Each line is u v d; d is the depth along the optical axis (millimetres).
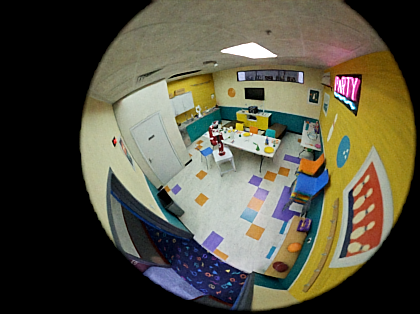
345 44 344
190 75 3503
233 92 5003
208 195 2395
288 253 867
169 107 2327
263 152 2549
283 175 2798
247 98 4746
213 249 1247
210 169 3157
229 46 1059
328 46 596
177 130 2758
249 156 3565
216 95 5615
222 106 5836
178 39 451
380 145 305
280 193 2347
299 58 1711
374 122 398
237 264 986
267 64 3434
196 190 2503
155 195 1565
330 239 457
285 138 4296
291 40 771
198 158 3605
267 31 601
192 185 2635
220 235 1547
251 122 4857
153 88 1697
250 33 674
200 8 168
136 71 528
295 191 1549
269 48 1234
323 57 1113
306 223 1124
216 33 583
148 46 278
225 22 410
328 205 965
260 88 4184
